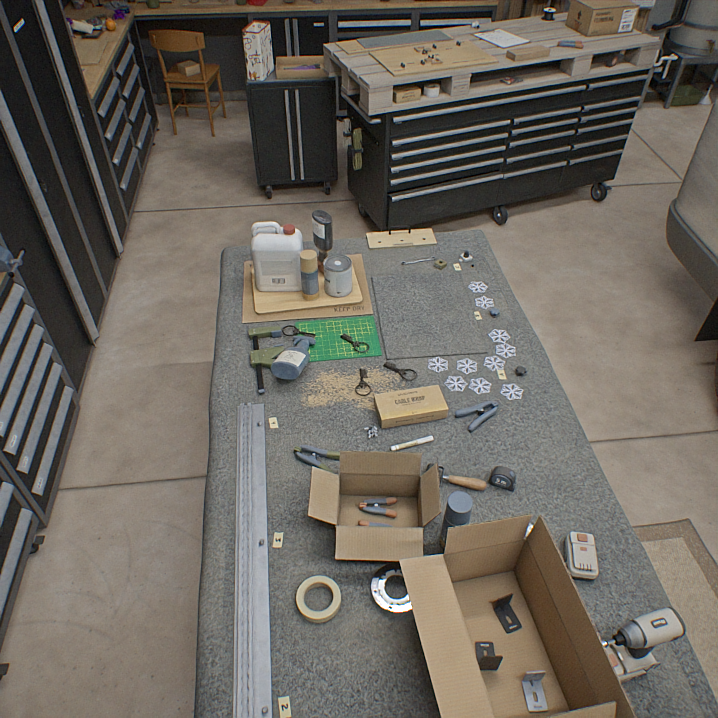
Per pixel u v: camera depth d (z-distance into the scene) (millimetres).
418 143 3580
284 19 4821
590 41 3730
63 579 2423
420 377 2121
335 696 1398
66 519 2614
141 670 2182
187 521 2610
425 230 2768
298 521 1718
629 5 3716
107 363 3288
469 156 3743
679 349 3387
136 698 2117
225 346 2228
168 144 5158
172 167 4868
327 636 1493
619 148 4231
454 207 3970
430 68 3342
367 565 1625
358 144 3740
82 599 2366
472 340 2250
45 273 2731
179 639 2260
